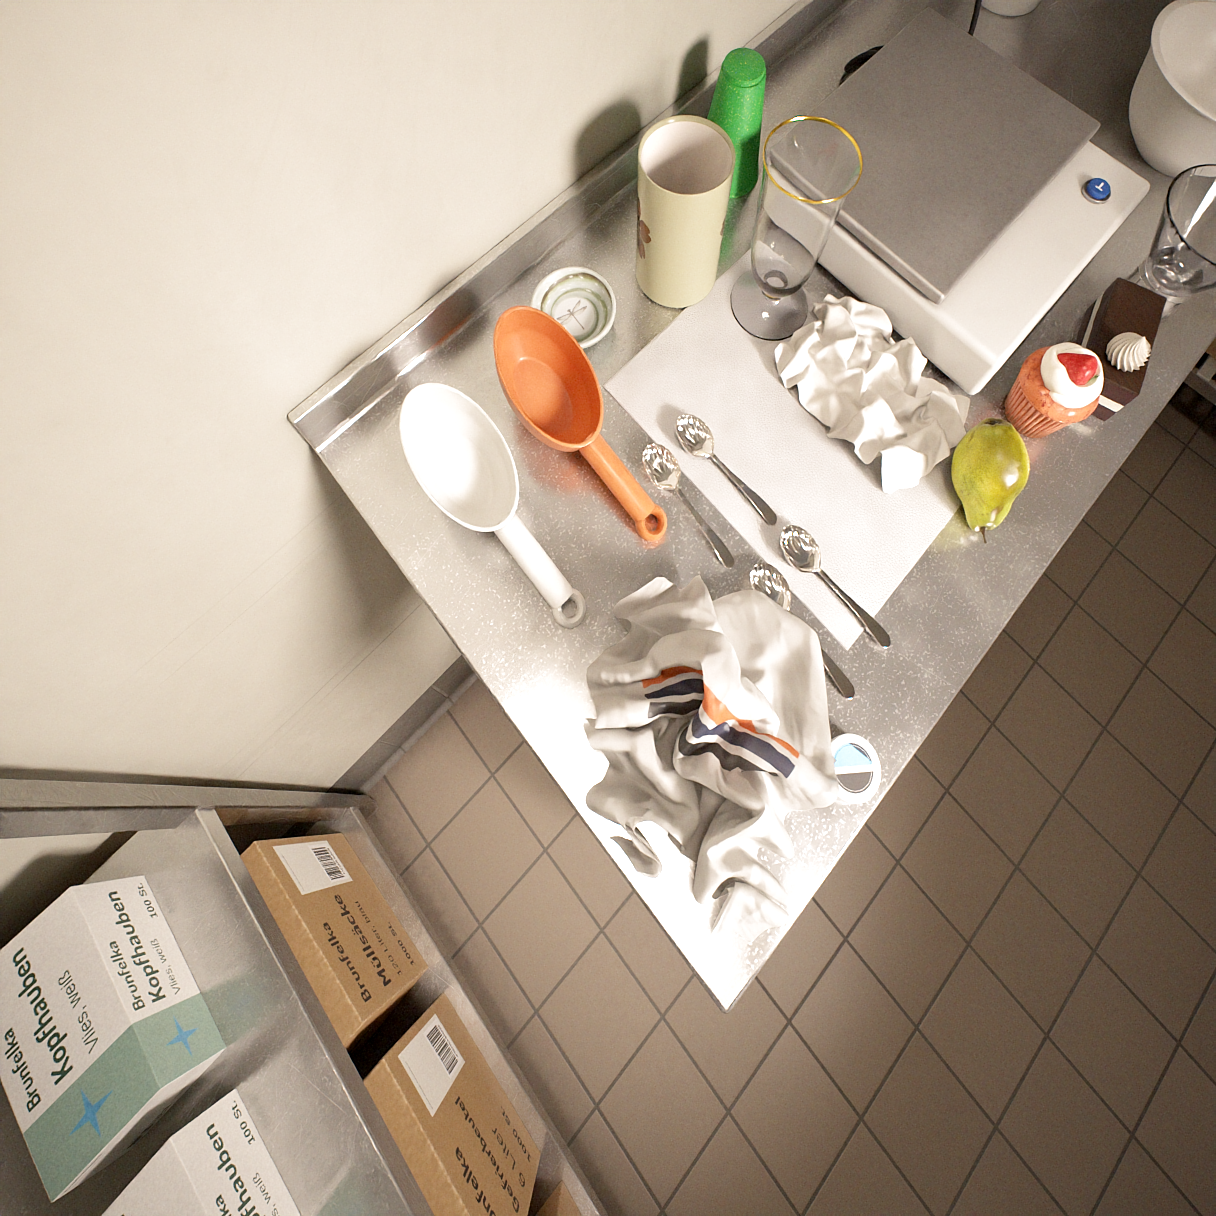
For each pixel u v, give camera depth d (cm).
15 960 60.6
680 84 66.7
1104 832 132.0
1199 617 147.3
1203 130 62.0
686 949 45.1
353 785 128.9
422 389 50.4
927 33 66.0
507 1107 100.8
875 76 63.9
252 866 87.0
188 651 64.9
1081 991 122.7
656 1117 115.8
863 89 63.3
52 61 30.8
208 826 74.2
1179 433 163.3
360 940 94.5
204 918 70.7
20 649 50.1
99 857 76.7
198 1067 63.0
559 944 124.8
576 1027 120.2
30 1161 63.6
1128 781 135.4
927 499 56.6
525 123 54.4
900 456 54.7
